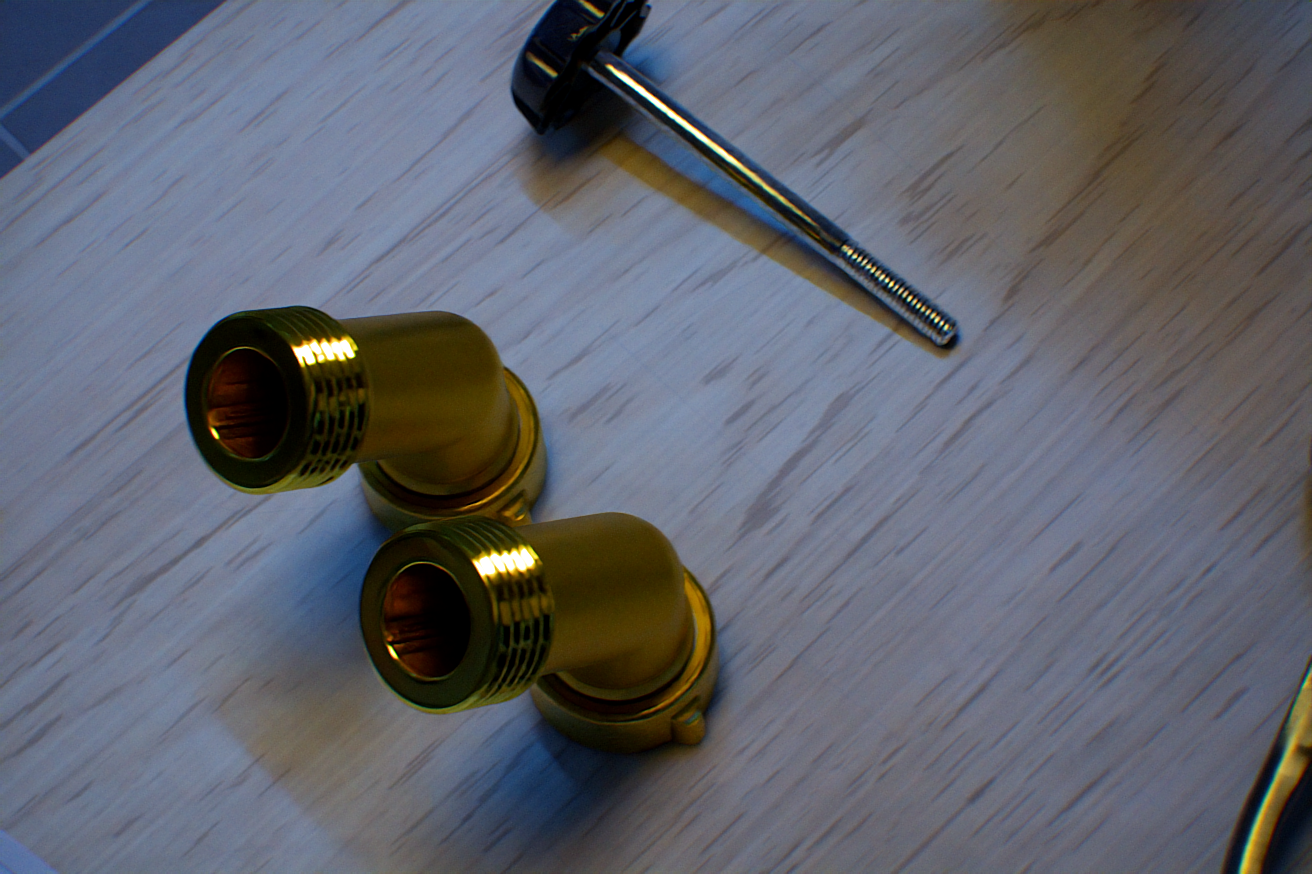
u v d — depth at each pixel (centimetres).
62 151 55.9
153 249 54.8
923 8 56.3
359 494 52.4
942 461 52.1
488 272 54.2
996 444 52.2
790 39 56.1
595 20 53.0
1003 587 51.0
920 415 52.5
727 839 49.3
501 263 54.3
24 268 54.8
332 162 55.5
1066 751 49.6
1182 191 54.3
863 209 54.4
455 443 49.6
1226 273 53.5
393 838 49.6
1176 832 48.9
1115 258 53.7
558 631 45.4
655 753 50.0
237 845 49.7
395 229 54.7
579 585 45.7
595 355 53.4
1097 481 51.8
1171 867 48.7
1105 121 55.0
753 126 55.3
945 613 50.9
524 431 51.4
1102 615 50.7
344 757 50.3
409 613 45.6
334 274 54.4
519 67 53.4
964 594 51.0
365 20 56.8
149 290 54.5
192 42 56.8
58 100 165.5
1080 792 49.3
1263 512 51.4
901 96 55.5
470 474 50.6
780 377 53.0
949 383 52.8
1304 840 48.7
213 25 57.0
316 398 45.7
